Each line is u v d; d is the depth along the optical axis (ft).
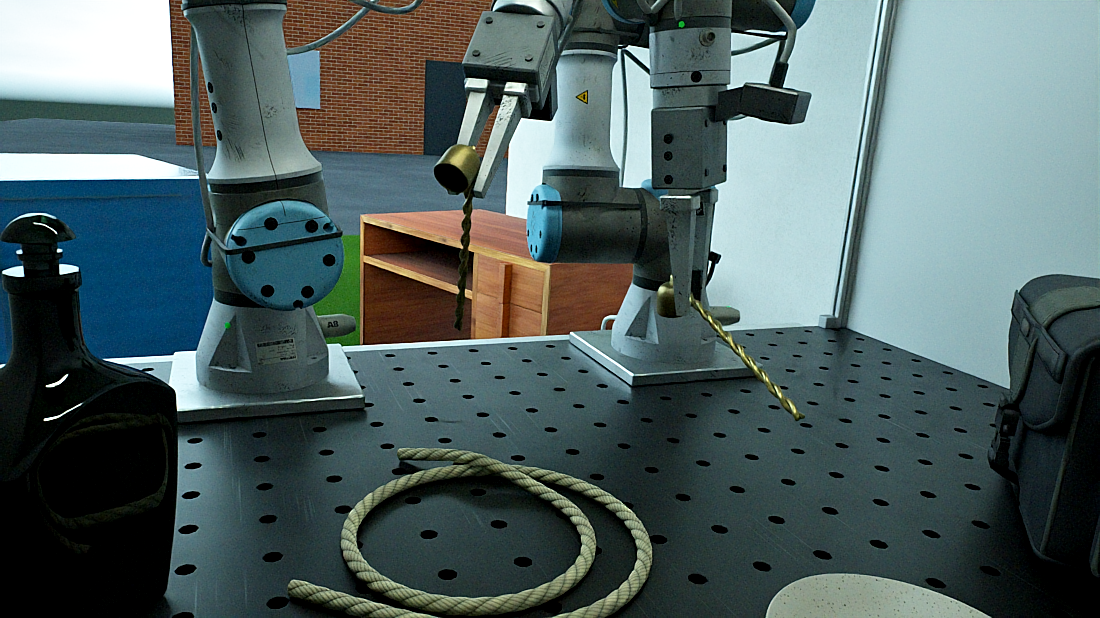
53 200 4.254
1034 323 1.914
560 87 2.874
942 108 3.347
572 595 1.600
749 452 2.353
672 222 2.065
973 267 3.236
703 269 2.187
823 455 2.364
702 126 1.951
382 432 2.335
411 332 8.914
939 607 1.559
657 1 1.918
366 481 2.027
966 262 3.266
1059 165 2.887
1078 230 2.832
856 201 3.738
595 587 1.632
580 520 1.833
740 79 6.950
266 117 1.990
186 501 1.873
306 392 2.485
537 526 1.858
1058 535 1.765
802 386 2.986
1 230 4.125
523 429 2.420
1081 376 1.701
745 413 2.669
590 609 1.503
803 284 6.217
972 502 2.118
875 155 3.700
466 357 3.086
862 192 3.751
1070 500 1.740
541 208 2.848
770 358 3.321
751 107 1.904
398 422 2.415
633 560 1.740
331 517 1.842
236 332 2.453
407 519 1.854
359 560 1.617
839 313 3.874
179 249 4.755
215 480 1.984
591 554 1.701
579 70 2.822
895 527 1.957
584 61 2.813
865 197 3.751
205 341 2.485
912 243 3.519
